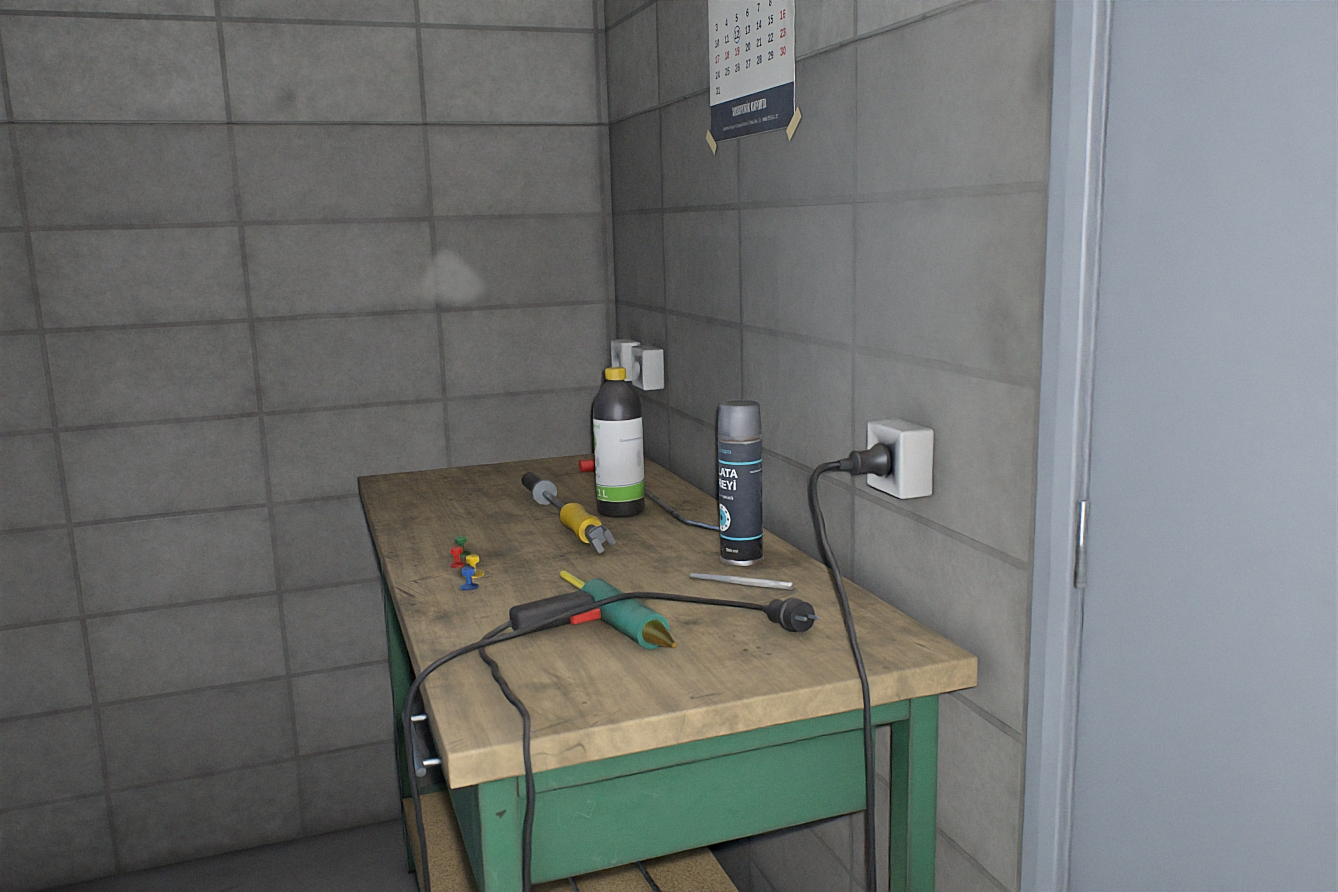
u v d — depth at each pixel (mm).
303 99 2233
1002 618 1216
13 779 2278
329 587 2429
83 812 2337
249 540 2353
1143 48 947
